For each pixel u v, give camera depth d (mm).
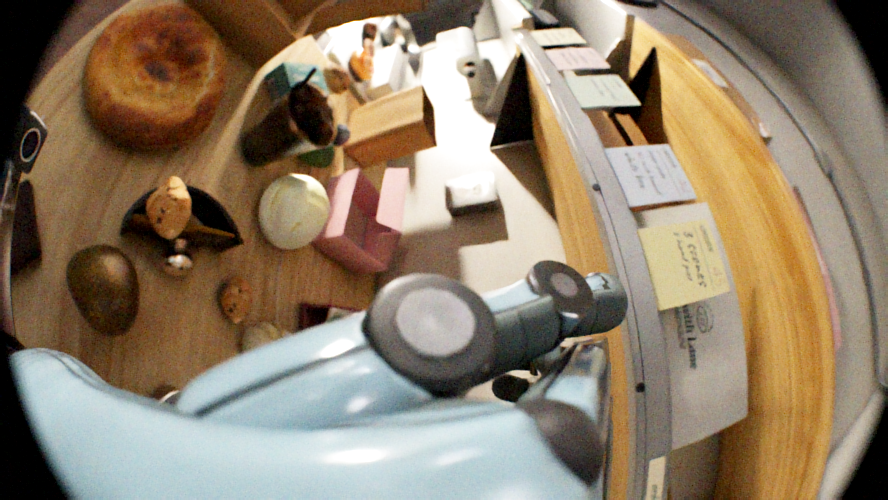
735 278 289
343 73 438
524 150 656
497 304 54
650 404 141
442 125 789
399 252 647
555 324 53
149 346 130
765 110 426
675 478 262
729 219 293
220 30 187
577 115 260
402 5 251
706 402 147
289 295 355
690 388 161
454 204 599
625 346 176
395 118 517
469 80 732
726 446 224
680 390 164
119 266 85
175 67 136
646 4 843
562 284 59
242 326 261
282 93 323
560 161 394
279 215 281
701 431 138
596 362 59
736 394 134
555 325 53
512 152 665
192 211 201
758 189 206
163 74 124
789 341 141
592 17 542
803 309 121
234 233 224
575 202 352
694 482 236
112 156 91
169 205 127
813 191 273
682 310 190
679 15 776
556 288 57
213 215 209
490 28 920
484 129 728
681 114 360
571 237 426
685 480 249
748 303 251
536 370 104
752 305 239
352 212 553
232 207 268
